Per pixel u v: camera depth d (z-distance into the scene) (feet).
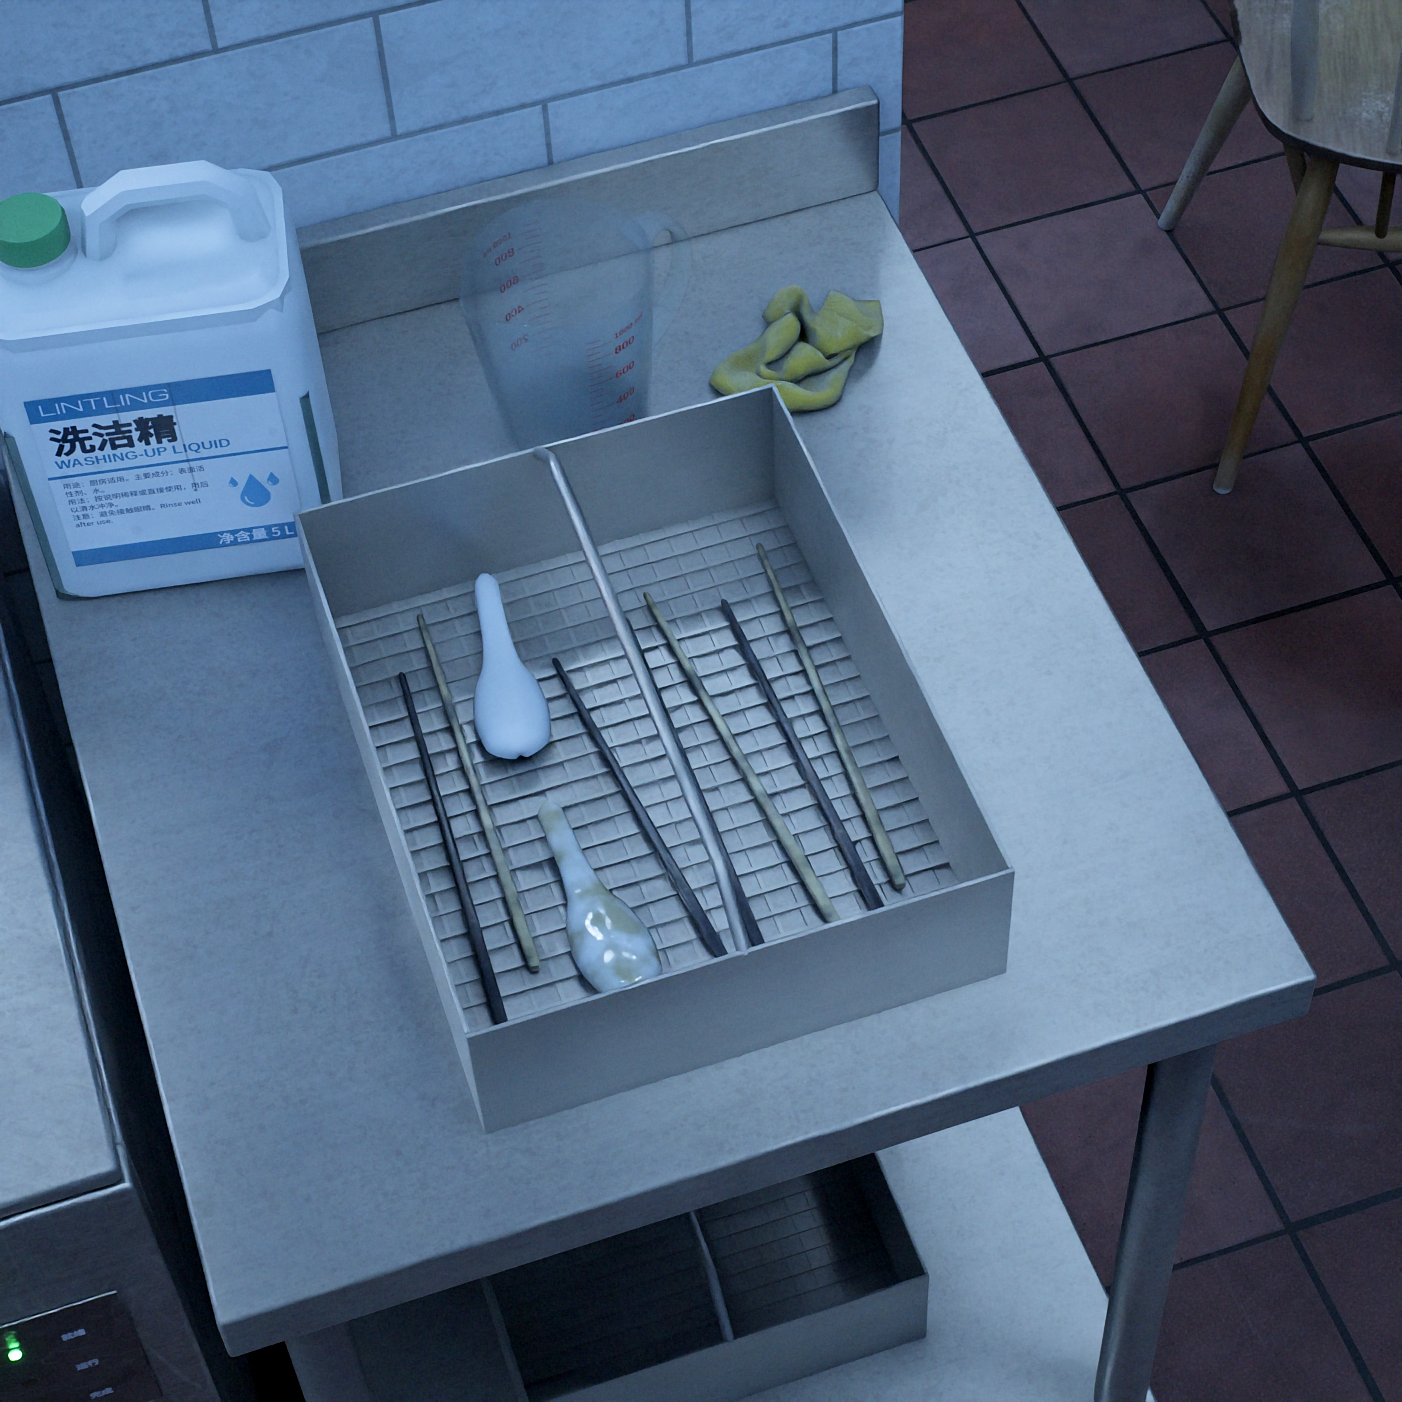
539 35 5.902
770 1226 7.105
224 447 5.480
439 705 5.570
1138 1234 6.034
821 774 5.433
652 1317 6.964
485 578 5.670
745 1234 7.093
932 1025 5.091
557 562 5.801
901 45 6.249
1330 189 8.960
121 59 5.611
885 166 6.507
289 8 5.649
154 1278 5.247
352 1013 5.151
